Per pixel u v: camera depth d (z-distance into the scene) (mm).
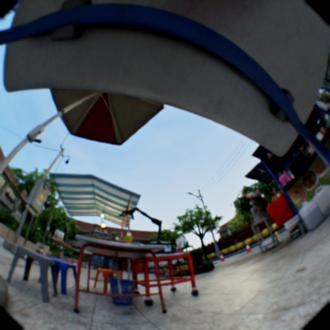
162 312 364
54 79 81
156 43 80
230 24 58
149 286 630
